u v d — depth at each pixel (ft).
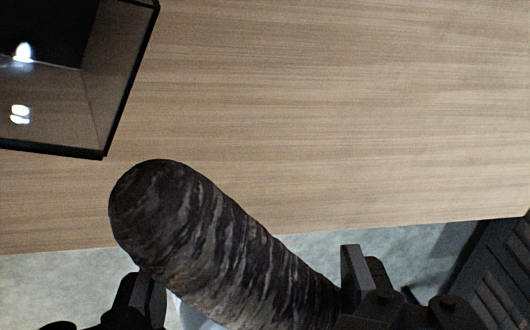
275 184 1.525
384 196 1.689
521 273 5.703
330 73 1.369
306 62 1.330
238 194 1.505
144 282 0.745
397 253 7.006
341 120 1.466
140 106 1.263
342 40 1.325
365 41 1.346
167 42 1.194
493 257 6.003
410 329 0.662
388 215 1.746
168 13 1.158
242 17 1.213
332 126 1.468
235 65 1.276
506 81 1.566
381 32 1.345
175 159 1.376
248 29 1.234
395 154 1.599
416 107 1.520
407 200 1.732
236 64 1.275
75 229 1.407
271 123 1.402
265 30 1.248
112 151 1.308
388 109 1.493
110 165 1.329
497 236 5.952
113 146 1.301
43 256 5.330
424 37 1.393
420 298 7.765
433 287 7.705
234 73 1.287
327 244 6.496
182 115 1.310
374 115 1.490
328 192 1.606
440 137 1.615
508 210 1.924
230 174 1.457
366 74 1.404
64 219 1.379
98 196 1.370
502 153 1.740
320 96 1.400
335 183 1.593
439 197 1.771
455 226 7.050
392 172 1.639
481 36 1.446
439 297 0.675
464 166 1.721
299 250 6.407
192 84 1.271
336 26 1.298
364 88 1.428
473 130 1.641
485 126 1.646
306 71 1.344
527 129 1.711
